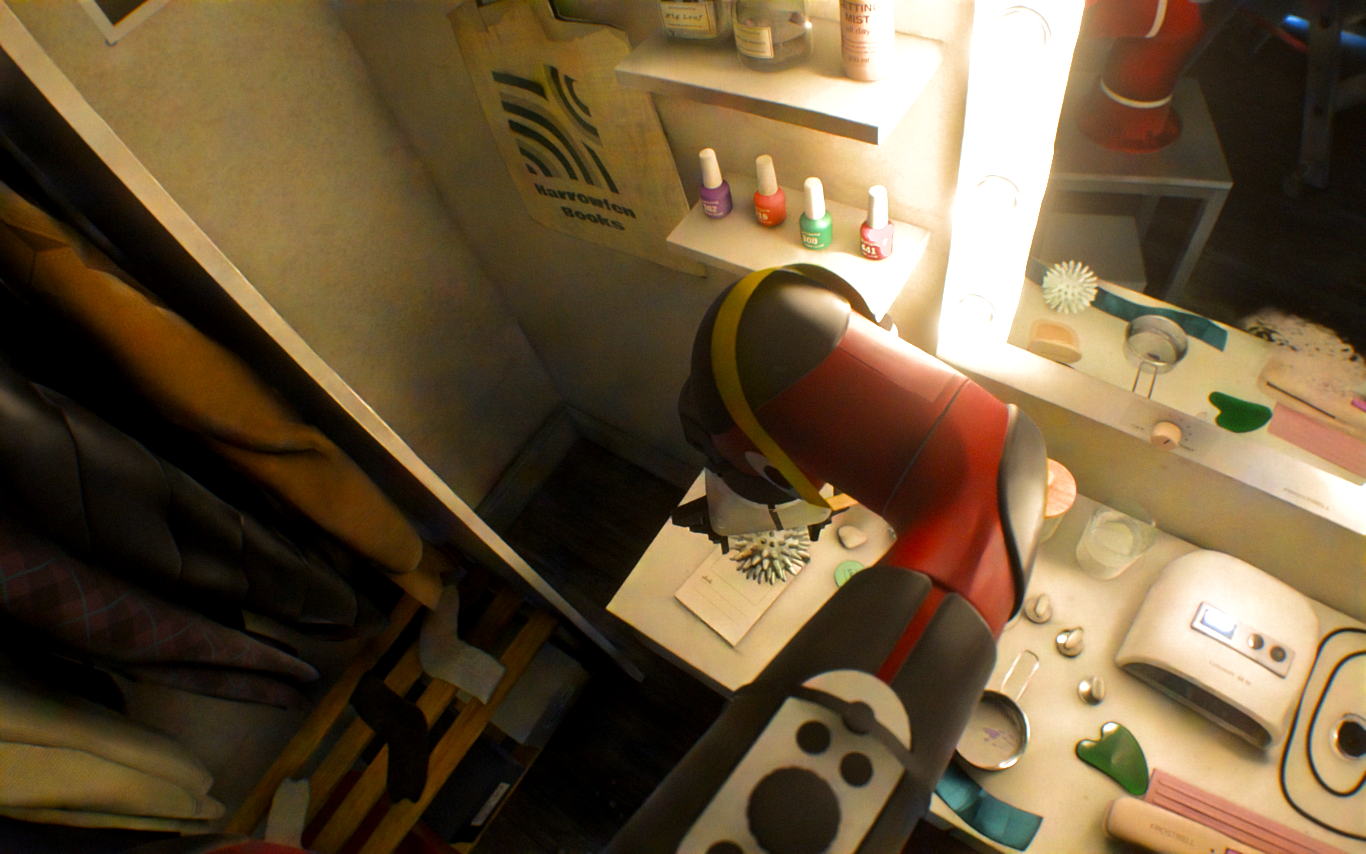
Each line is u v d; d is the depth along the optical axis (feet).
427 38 3.128
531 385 5.902
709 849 0.759
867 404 1.144
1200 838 2.098
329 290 4.034
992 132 1.790
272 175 3.474
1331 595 2.513
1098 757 2.439
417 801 3.920
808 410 1.179
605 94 2.578
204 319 2.929
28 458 1.546
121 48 2.647
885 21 1.634
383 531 2.791
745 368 1.194
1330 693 2.353
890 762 0.823
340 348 4.256
